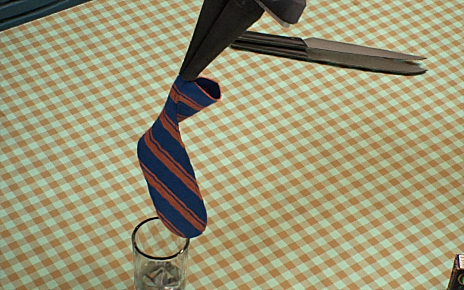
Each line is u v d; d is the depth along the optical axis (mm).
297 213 1782
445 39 2112
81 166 1835
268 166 1853
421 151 1894
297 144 1893
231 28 1187
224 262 1704
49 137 1880
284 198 1804
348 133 1918
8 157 1842
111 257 1701
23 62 2013
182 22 2115
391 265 1714
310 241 1741
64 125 1902
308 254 1722
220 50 1210
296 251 1725
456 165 1874
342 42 2068
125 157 1854
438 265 1718
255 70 2025
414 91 2003
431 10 2174
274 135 1907
